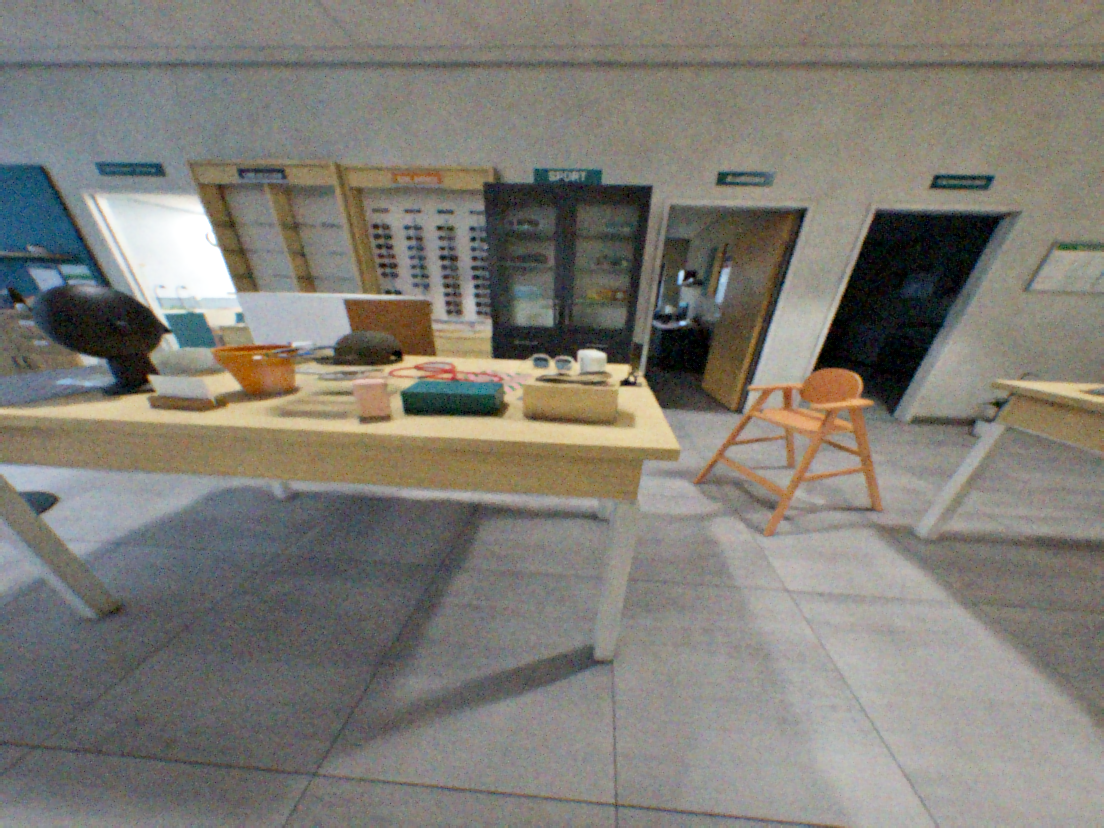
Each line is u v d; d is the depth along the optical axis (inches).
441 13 68.35
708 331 188.13
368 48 78.69
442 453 25.73
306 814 25.62
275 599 43.28
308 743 29.63
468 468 26.23
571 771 28.41
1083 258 93.21
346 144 92.27
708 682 35.41
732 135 86.25
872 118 83.09
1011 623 43.25
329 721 31.19
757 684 35.37
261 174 90.23
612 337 95.32
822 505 67.60
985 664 38.11
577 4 65.24
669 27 70.00
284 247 98.33
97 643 37.30
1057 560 54.58
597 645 35.89
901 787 28.09
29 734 29.63
